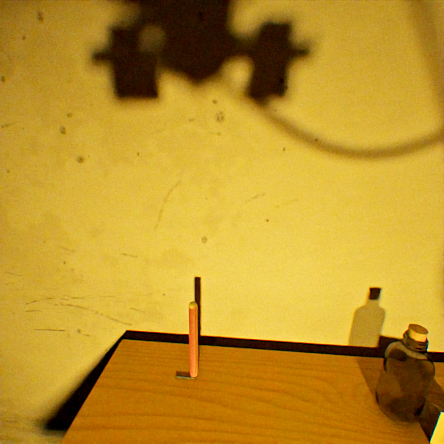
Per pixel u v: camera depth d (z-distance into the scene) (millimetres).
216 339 369
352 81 262
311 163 288
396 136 274
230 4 251
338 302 337
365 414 259
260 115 278
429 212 294
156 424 246
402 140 274
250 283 338
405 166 282
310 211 304
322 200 299
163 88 277
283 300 342
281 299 342
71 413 437
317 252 319
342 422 251
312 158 287
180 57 267
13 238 346
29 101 292
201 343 373
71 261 349
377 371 309
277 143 285
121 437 234
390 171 285
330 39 253
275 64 263
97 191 317
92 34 267
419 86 259
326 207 301
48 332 389
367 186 291
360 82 262
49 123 297
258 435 238
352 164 285
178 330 369
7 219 338
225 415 255
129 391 278
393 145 277
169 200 313
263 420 251
